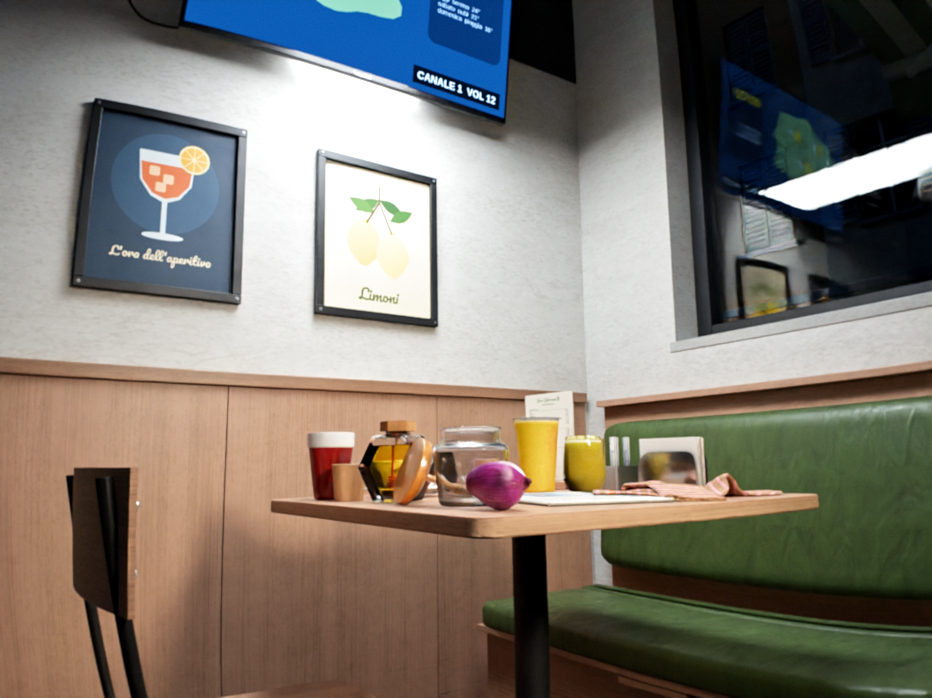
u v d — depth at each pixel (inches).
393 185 77.55
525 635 46.33
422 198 79.52
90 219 59.63
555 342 88.55
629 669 54.95
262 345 67.17
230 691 60.98
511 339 84.56
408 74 76.60
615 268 87.97
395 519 35.78
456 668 74.06
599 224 90.97
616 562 80.23
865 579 56.47
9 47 56.44
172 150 64.44
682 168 84.24
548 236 90.28
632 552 78.14
